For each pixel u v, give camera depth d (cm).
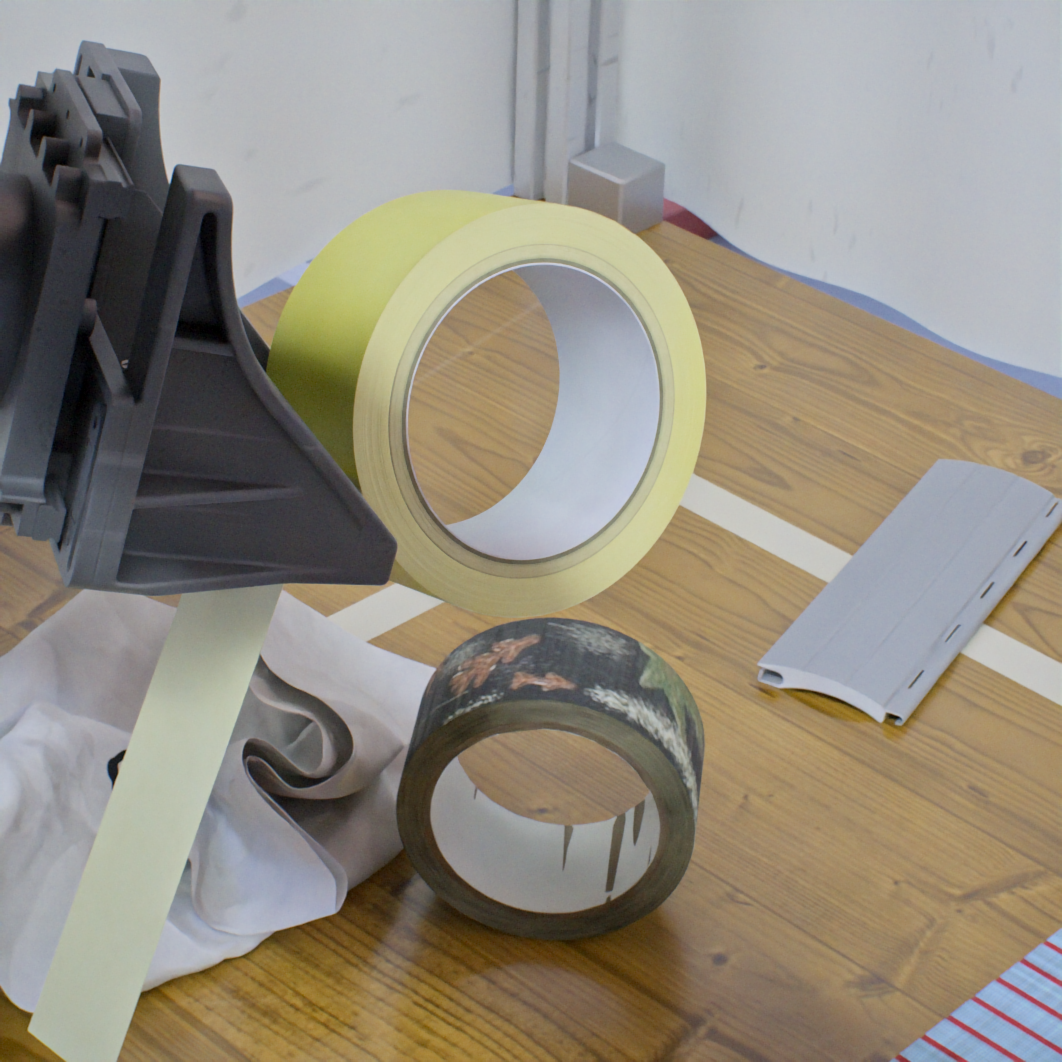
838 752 117.4
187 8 138.6
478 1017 103.2
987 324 145.8
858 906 109.1
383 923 107.4
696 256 155.1
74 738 106.4
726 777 115.7
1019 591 128.1
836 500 134.2
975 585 126.7
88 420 67.8
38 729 105.2
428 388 141.9
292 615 114.9
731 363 145.1
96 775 107.6
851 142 148.6
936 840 112.7
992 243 143.7
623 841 108.4
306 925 107.1
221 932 105.2
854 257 151.4
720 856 111.4
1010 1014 104.1
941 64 142.4
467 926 107.4
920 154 145.6
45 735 105.1
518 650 104.3
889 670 120.7
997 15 138.4
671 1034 102.7
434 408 140.2
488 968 105.4
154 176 72.6
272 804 104.5
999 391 143.6
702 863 111.0
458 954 106.0
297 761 110.6
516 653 104.1
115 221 68.6
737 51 151.6
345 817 109.0
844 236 151.2
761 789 115.1
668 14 155.9
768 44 149.3
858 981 105.5
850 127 148.2
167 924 103.9
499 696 102.0
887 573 126.7
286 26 145.2
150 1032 101.9
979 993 105.0
